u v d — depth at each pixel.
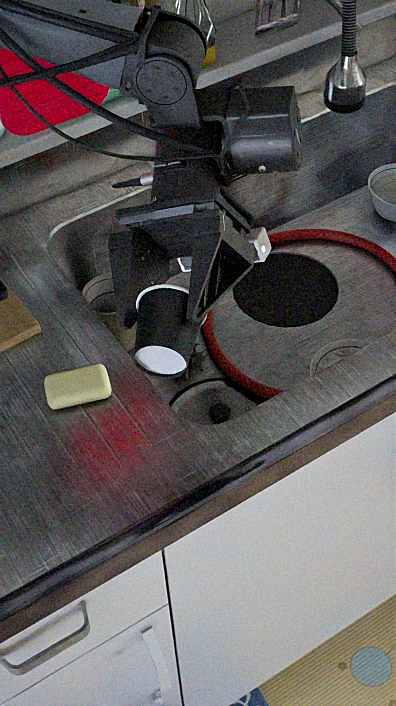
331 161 1.442
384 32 1.402
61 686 1.049
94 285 1.280
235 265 0.806
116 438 0.980
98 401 1.013
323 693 1.613
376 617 1.702
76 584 0.878
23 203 1.224
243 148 0.793
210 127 0.811
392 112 1.447
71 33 0.734
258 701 1.598
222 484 0.931
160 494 0.932
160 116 0.775
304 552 1.202
